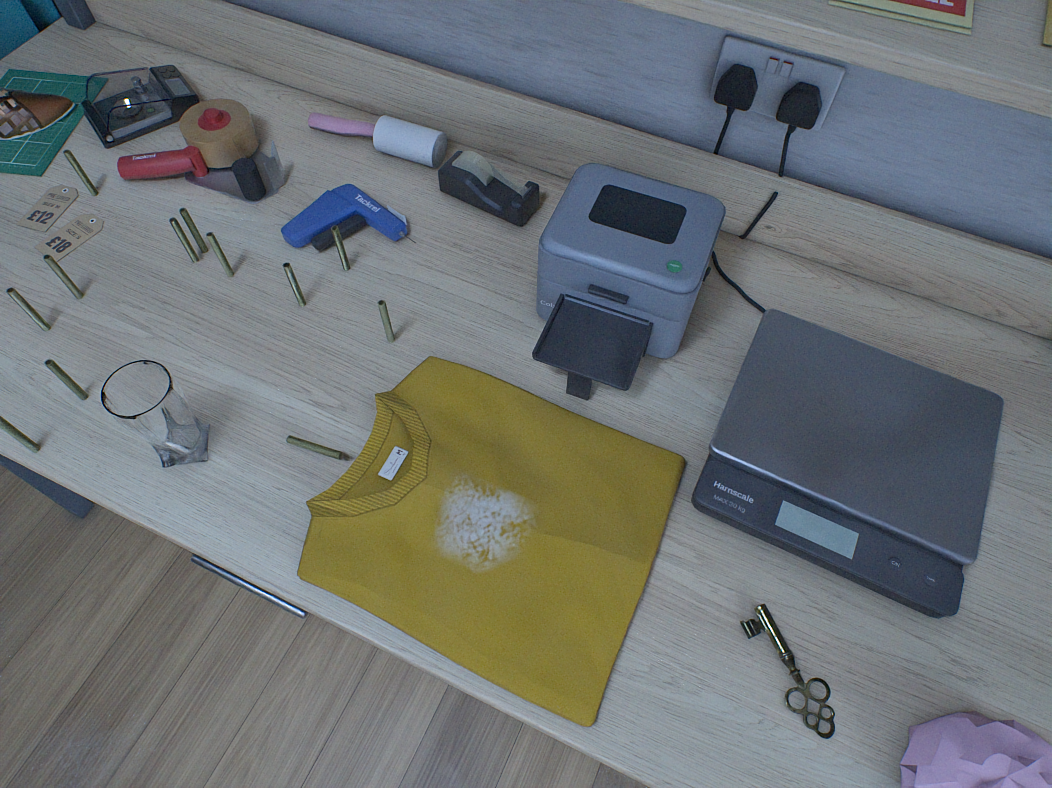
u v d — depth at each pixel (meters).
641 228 0.857
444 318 0.961
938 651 0.745
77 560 1.684
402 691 1.546
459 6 0.983
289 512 0.813
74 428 0.864
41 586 1.651
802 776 0.682
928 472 0.804
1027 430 0.886
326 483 0.832
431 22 1.024
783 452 0.814
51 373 0.904
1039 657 0.744
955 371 0.931
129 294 0.973
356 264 1.008
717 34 0.859
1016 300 0.931
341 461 0.847
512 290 0.989
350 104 1.181
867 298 0.993
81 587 1.651
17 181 1.083
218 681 1.550
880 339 0.956
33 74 1.213
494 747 1.492
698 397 0.903
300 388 0.899
